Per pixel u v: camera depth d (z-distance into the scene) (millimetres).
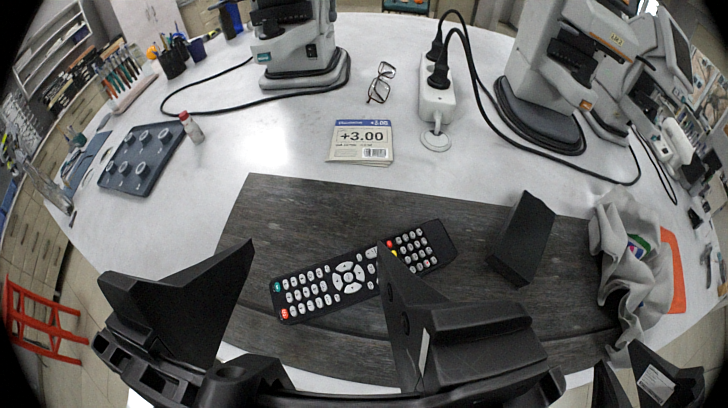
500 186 293
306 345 196
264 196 283
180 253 239
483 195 285
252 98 401
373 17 658
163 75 554
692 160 221
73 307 657
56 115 644
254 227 260
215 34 688
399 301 76
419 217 268
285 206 275
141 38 1330
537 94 352
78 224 248
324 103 380
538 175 304
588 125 390
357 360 190
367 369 186
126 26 1052
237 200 280
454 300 219
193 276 76
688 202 280
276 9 276
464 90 410
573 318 194
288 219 266
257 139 338
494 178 299
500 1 1981
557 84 283
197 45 510
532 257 214
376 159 307
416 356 59
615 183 298
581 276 220
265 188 289
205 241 250
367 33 564
